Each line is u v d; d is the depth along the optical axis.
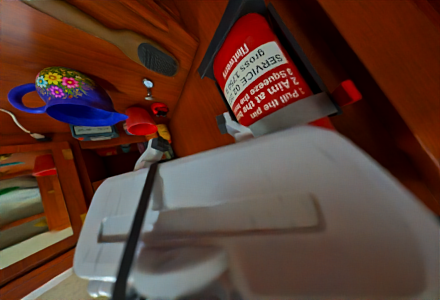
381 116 0.093
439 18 0.710
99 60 0.199
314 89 0.097
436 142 0.069
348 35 0.083
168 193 0.059
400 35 0.069
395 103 0.076
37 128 0.290
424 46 0.065
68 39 0.161
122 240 0.057
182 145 0.497
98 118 0.243
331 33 0.094
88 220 0.070
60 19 0.135
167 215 0.056
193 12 0.228
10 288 0.205
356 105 0.106
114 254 0.053
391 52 0.072
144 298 0.056
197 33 0.236
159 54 0.213
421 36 0.064
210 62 0.117
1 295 0.199
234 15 0.085
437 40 0.062
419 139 0.073
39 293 0.231
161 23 0.169
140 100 0.330
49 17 0.138
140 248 0.051
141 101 0.335
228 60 0.105
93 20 0.147
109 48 0.188
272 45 0.088
